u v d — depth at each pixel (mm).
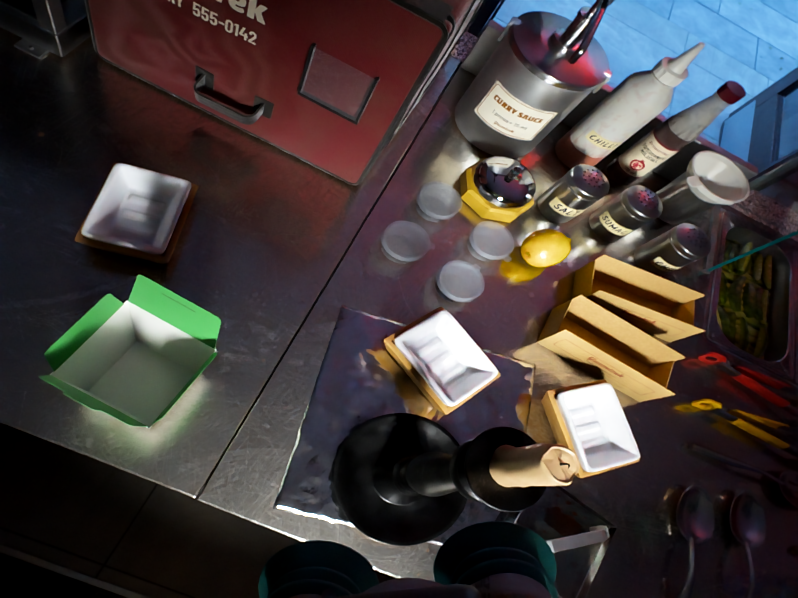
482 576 134
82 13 700
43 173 642
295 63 613
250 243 690
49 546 1220
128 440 557
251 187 723
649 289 842
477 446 424
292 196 738
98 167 667
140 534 1282
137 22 642
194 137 727
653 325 812
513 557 139
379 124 649
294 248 707
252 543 1348
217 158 725
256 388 619
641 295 863
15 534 1209
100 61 729
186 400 590
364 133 672
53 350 451
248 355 631
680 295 837
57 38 678
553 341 746
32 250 602
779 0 3605
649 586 672
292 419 618
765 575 731
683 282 913
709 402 784
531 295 799
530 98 767
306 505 585
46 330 574
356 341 681
